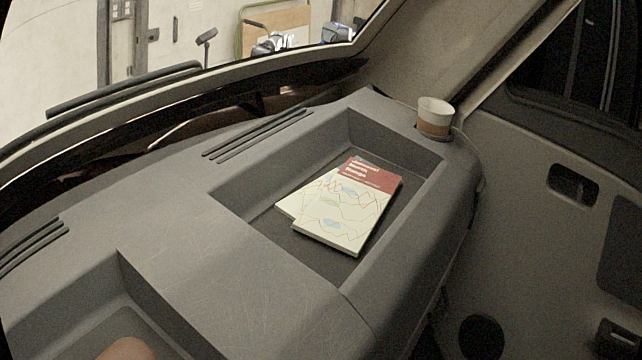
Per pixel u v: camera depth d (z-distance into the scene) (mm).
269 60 842
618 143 781
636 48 717
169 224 520
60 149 525
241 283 475
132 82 645
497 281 1045
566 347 974
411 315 583
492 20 954
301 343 436
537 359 1028
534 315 1009
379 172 808
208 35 1842
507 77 917
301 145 770
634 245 801
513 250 1001
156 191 568
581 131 831
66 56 2380
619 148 782
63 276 411
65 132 510
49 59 2258
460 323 1132
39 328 370
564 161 874
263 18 3837
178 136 1536
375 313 507
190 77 723
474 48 902
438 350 1234
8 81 1963
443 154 828
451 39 1026
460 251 1082
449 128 932
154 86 656
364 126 891
